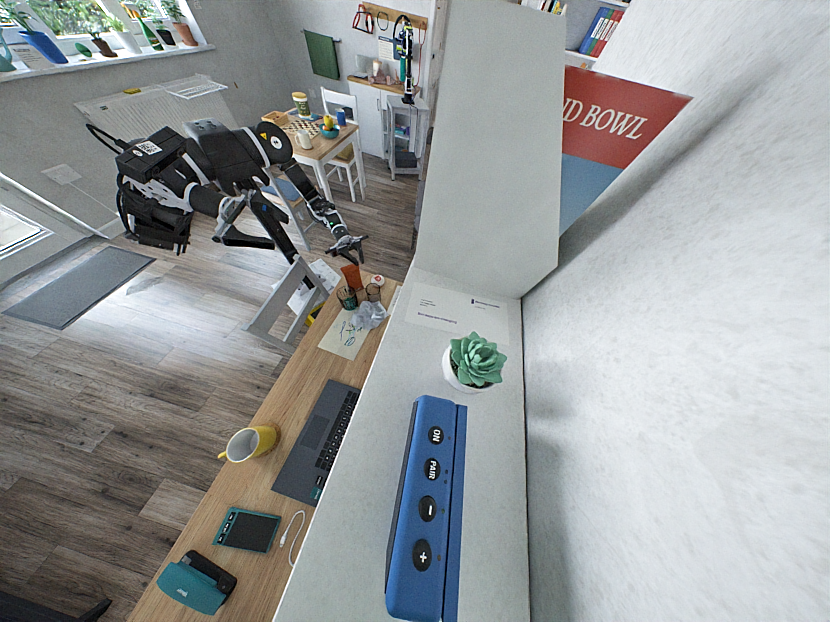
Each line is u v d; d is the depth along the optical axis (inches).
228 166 22.02
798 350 4.01
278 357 54.92
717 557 4.22
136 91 61.63
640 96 6.81
